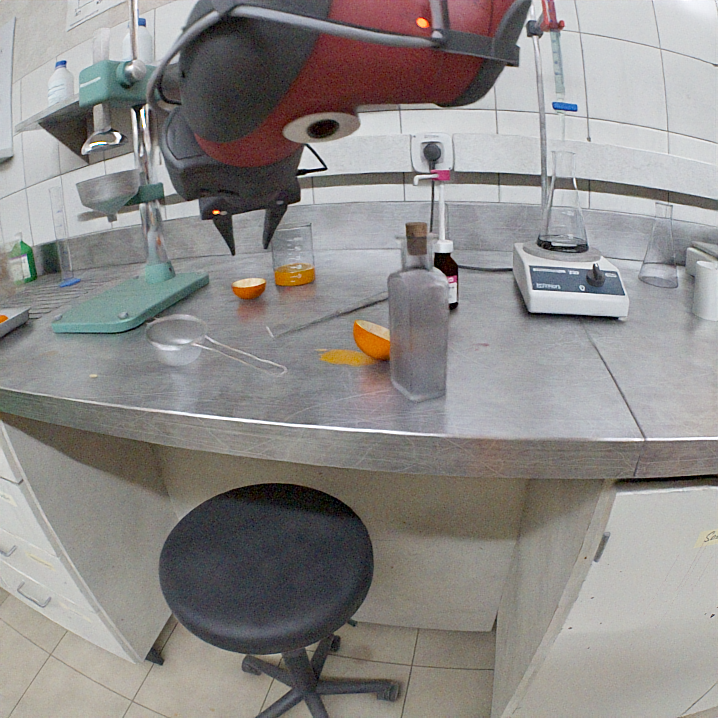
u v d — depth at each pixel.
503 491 0.830
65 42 0.892
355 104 0.241
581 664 0.483
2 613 0.976
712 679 0.477
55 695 0.765
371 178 0.933
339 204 0.953
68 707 0.743
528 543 0.730
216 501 0.719
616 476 0.321
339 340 0.518
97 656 0.928
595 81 0.727
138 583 0.898
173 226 1.053
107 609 0.776
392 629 1.075
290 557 0.606
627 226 0.824
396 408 0.378
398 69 0.212
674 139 0.726
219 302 0.692
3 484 0.623
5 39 0.885
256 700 0.872
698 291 0.526
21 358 0.546
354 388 0.414
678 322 0.517
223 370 0.465
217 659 0.982
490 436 0.332
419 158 0.853
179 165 0.274
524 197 0.877
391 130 0.879
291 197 0.402
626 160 0.752
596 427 0.326
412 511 0.896
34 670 0.819
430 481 0.855
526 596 0.663
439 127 0.855
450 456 0.346
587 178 0.792
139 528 0.927
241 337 0.547
